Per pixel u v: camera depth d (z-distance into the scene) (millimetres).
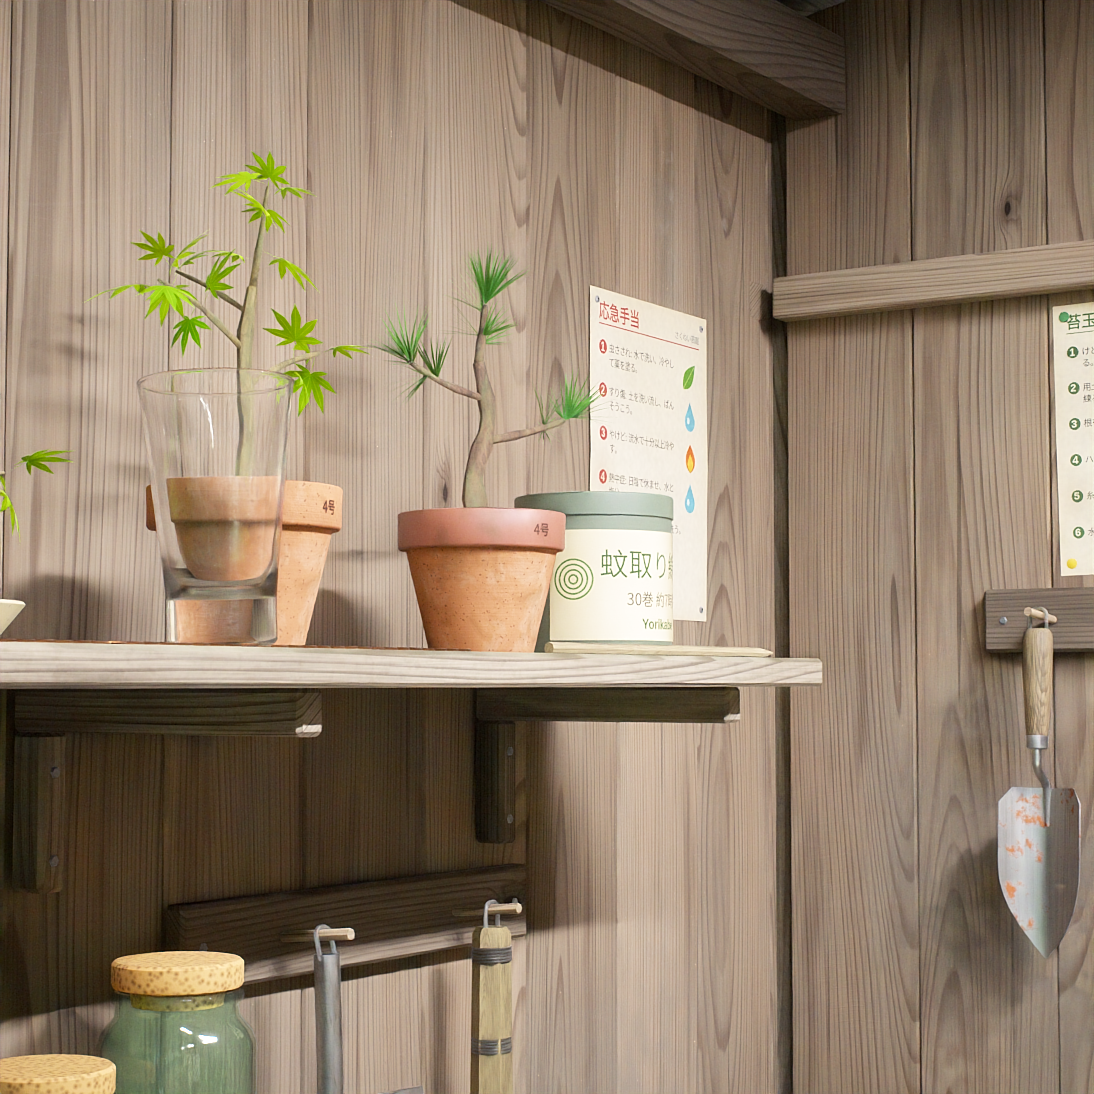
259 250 1319
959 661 2057
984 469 2053
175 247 1474
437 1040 1690
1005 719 2028
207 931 1448
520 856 1794
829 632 2138
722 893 2076
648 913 1961
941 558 2073
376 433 1653
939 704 2066
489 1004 1643
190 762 1469
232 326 1520
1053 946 1937
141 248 1447
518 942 1787
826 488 2148
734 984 2089
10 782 1335
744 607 2133
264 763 1532
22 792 1325
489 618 1469
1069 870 1929
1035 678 1938
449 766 1716
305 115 1595
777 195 2214
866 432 2126
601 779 1904
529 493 1825
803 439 2166
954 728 2056
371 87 1663
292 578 1274
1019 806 1964
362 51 1655
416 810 1678
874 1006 2089
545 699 1703
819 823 2133
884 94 2134
